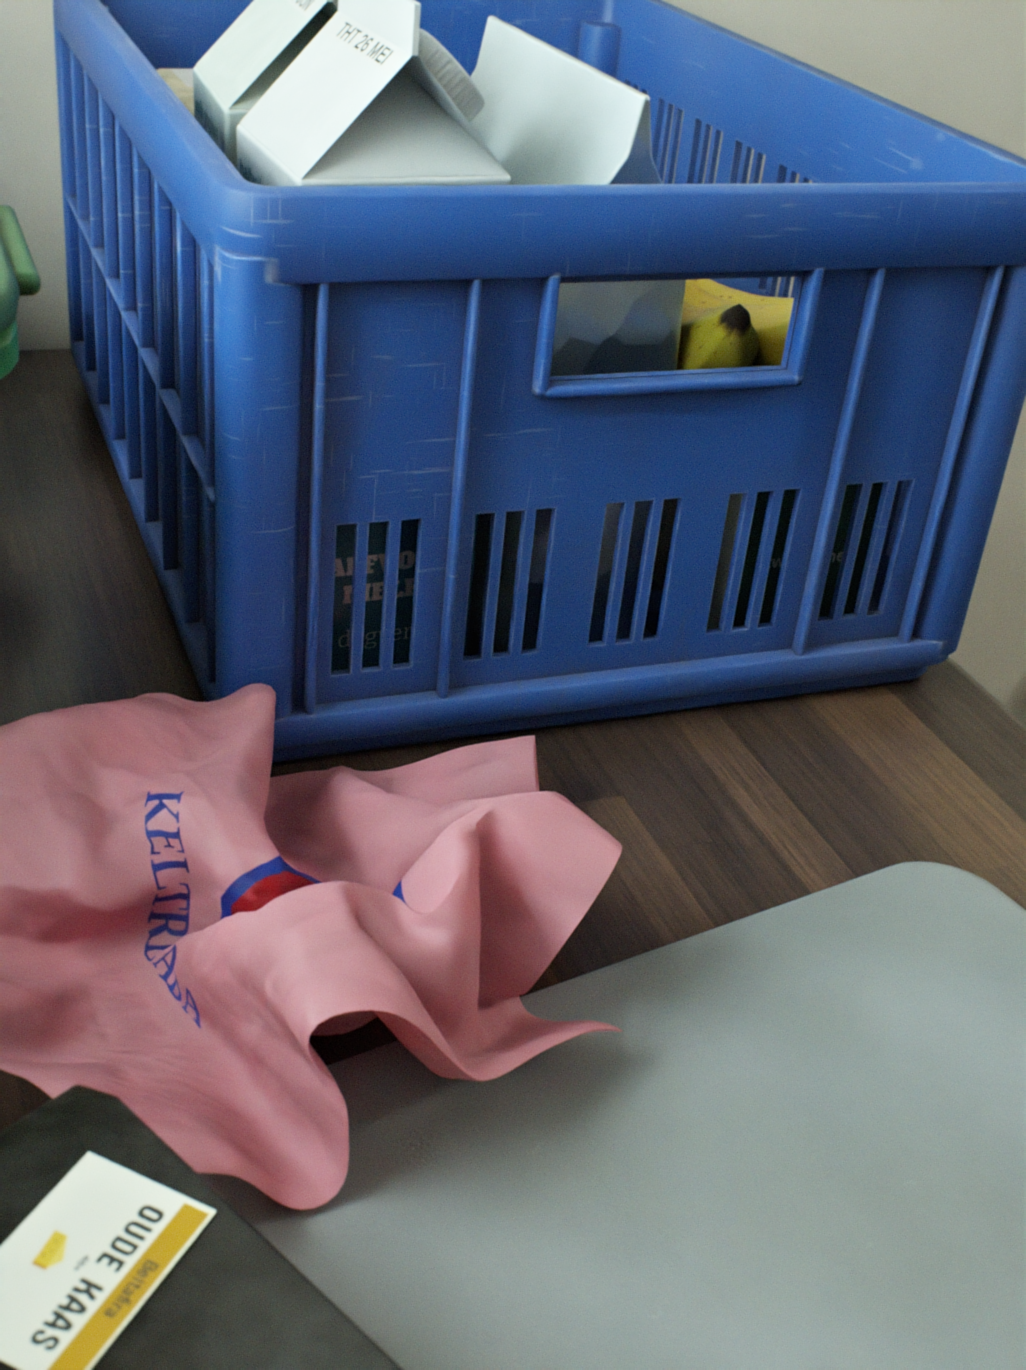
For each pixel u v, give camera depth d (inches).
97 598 25.76
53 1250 11.88
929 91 39.50
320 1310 11.67
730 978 19.10
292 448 19.62
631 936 19.84
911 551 24.28
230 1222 12.26
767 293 29.20
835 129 26.62
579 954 19.47
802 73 27.35
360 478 20.38
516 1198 16.01
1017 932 20.33
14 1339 11.22
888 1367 14.74
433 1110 16.91
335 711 21.83
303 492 20.20
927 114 39.81
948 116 40.04
